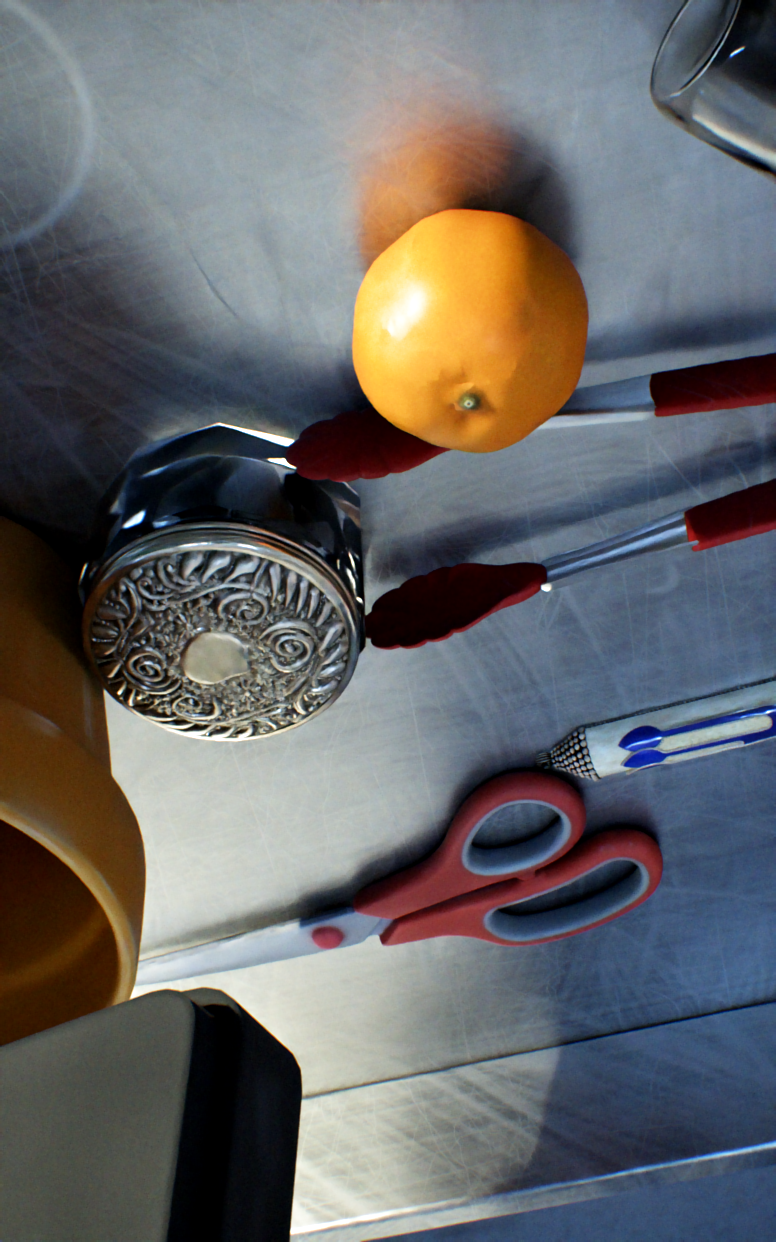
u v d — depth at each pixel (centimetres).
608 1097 73.6
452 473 57.5
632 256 52.6
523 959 72.6
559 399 50.3
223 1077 9.3
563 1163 72.3
